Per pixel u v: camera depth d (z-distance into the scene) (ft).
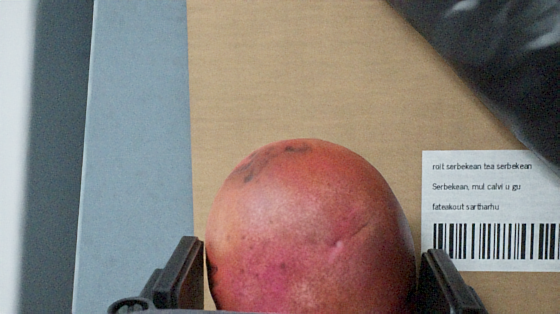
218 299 0.541
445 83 0.673
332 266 0.491
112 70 0.716
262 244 0.499
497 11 0.560
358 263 0.497
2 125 0.804
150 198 0.731
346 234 0.498
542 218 0.682
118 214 0.737
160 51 0.709
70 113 0.932
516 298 0.695
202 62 0.693
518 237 0.687
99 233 0.742
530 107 0.586
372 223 0.508
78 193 1.005
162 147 0.723
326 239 0.497
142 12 0.705
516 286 0.694
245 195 0.520
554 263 0.687
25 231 0.832
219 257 0.532
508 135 0.674
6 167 0.811
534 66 0.563
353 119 0.687
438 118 0.678
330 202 0.500
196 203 0.714
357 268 0.496
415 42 0.671
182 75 0.710
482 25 0.568
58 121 0.892
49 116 0.859
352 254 0.495
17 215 0.820
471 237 0.691
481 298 0.699
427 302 0.541
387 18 0.670
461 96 0.673
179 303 0.474
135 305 0.454
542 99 0.574
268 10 0.680
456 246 0.694
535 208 0.681
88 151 0.731
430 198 0.690
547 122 0.583
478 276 0.696
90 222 0.742
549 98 0.570
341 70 0.681
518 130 0.614
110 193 0.735
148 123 0.720
